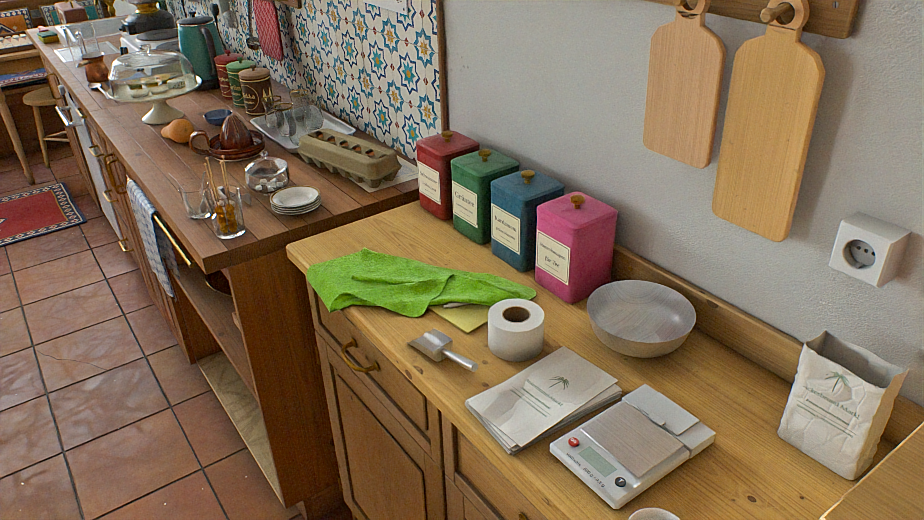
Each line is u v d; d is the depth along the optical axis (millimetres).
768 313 1044
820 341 899
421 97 1652
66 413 2305
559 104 1276
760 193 940
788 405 917
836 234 914
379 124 1878
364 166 1618
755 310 1062
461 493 1152
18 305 2864
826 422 876
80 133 3023
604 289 1160
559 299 1237
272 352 1593
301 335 1623
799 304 995
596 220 1162
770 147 903
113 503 1982
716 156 1030
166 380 2437
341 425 1644
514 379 1034
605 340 1070
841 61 836
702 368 1068
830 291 948
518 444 923
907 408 891
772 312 1038
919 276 842
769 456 914
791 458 910
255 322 1532
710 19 964
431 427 1164
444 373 1074
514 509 1010
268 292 1521
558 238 1184
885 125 818
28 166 3861
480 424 979
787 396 1010
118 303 2863
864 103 830
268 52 2244
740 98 914
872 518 629
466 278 1259
